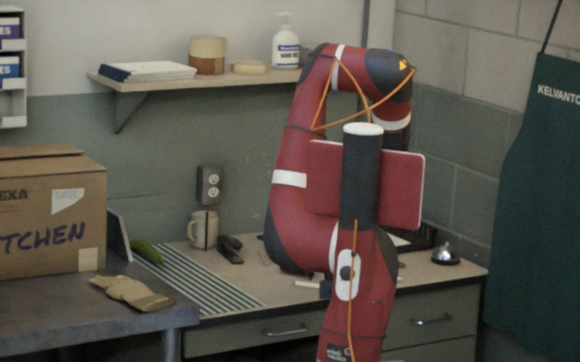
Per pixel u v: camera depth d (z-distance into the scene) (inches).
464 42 150.66
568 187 135.88
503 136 146.40
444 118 154.97
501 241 145.08
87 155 144.99
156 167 149.75
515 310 144.38
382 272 111.46
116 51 143.84
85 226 128.07
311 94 116.63
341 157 110.61
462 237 154.11
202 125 151.52
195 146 151.70
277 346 158.91
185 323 120.95
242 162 155.50
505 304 145.24
